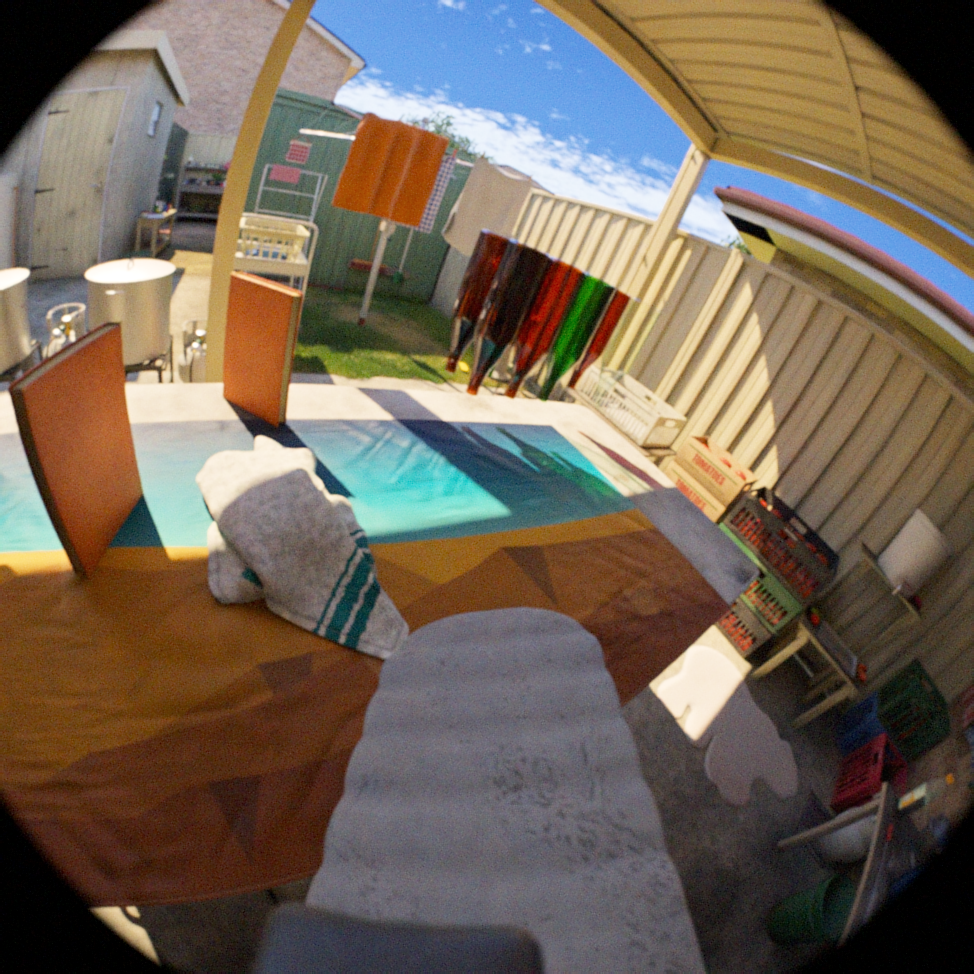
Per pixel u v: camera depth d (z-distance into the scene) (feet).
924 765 2.528
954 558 3.515
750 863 2.480
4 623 0.551
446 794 0.290
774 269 5.802
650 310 8.370
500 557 1.771
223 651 0.957
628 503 2.669
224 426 1.732
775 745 3.992
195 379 5.338
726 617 5.749
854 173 3.704
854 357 4.899
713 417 7.385
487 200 7.661
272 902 1.462
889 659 4.330
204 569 1.131
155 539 1.113
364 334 10.480
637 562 2.135
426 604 1.416
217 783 0.663
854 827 2.299
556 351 10.853
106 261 7.887
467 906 0.179
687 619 1.879
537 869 0.209
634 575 2.026
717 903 2.070
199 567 1.127
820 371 5.522
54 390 0.599
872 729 3.680
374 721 0.384
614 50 3.611
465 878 0.206
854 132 2.745
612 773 0.287
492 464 2.398
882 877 1.011
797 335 5.732
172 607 0.972
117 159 5.901
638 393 8.236
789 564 4.836
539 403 3.601
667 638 1.712
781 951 1.332
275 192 9.944
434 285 16.113
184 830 0.519
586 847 0.219
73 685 0.609
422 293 15.716
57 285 6.628
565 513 2.264
